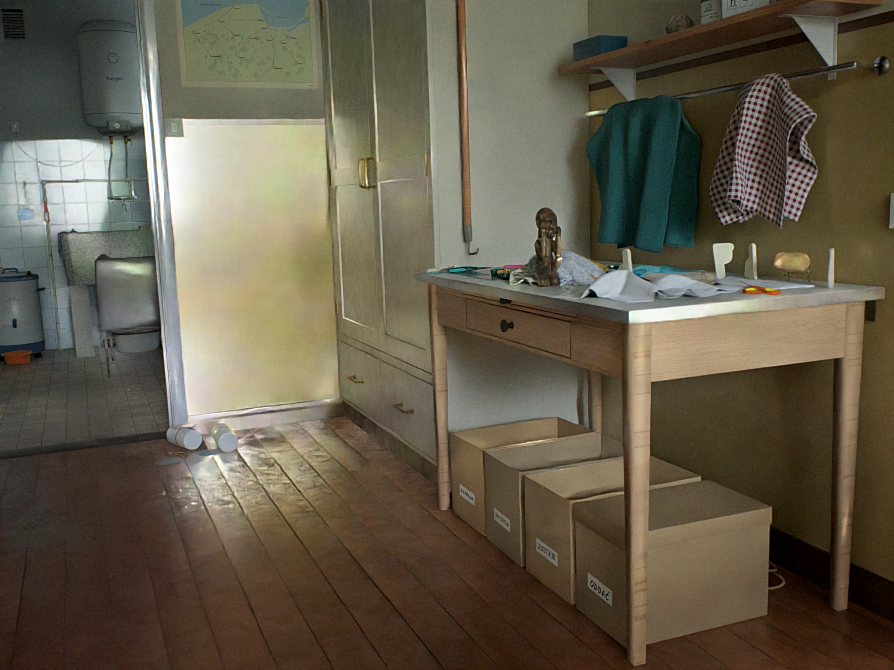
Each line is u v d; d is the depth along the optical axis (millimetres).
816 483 2284
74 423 4307
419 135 2991
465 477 2783
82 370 5733
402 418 3425
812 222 2217
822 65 2143
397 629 2129
